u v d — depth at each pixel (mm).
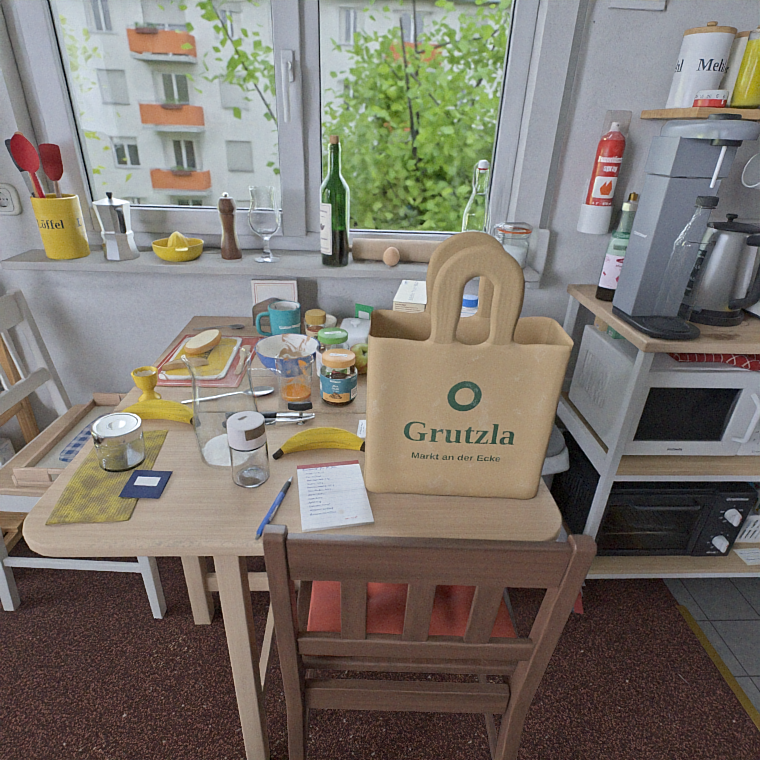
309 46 1231
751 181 1212
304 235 1424
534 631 719
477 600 657
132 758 1082
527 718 1186
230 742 1117
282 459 852
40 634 1332
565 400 1547
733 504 1366
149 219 1385
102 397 1502
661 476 1268
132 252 1301
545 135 1292
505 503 773
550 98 1252
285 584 632
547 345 655
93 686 1216
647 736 1160
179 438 895
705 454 1296
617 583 1554
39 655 1281
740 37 1137
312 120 1307
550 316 1528
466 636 708
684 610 1471
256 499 761
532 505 771
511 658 735
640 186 1361
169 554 681
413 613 676
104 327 1483
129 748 1099
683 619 1446
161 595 1373
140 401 998
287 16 1185
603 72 1231
